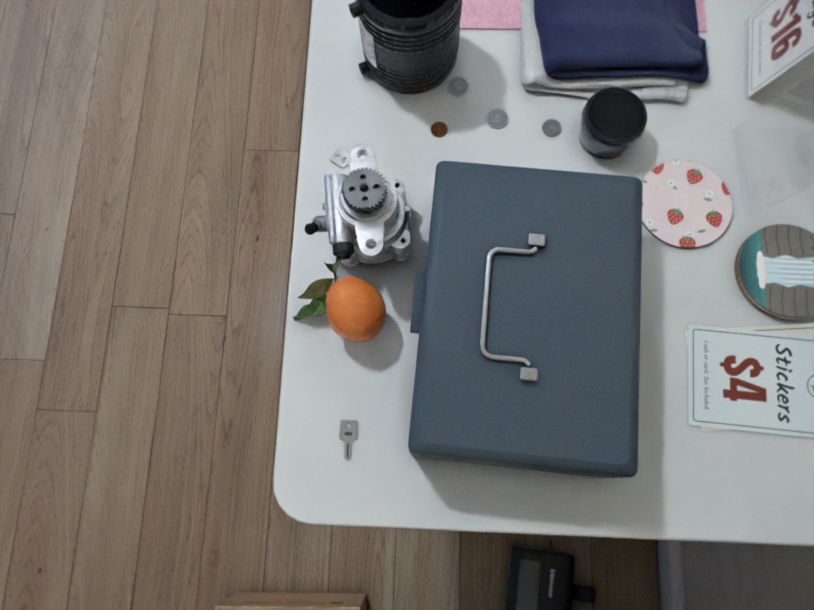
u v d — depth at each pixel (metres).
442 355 0.606
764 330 0.696
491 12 0.802
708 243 0.719
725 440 0.670
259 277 1.507
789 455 0.665
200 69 1.648
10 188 1.582
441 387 0.599
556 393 0.595
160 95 1.633
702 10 0.794
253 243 1.528
